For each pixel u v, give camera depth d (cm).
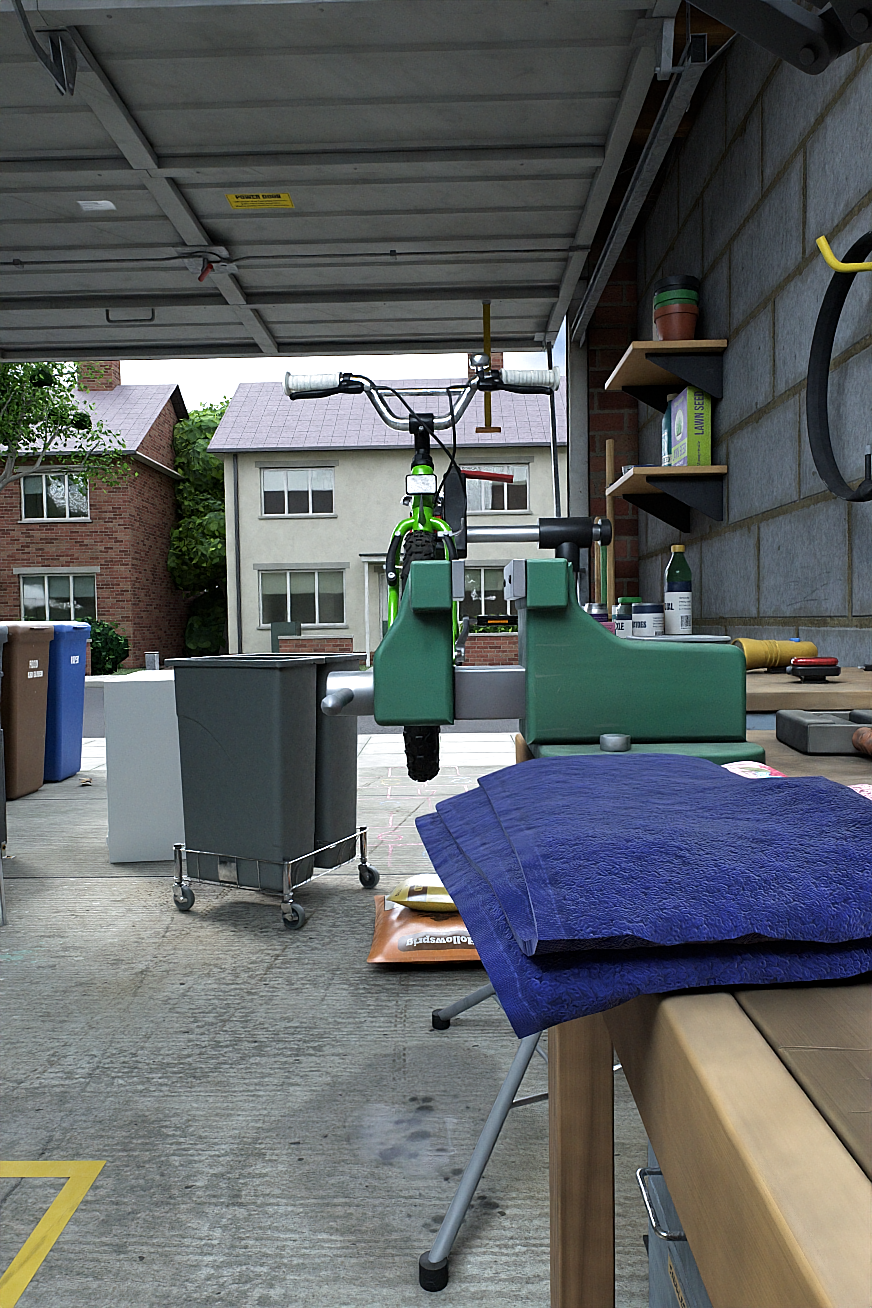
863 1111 17.4
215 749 300.0
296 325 339.1
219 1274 136.8
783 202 177.9
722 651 57.2
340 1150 168.3
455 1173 160.7
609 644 57.2
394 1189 156.5
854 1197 14.9
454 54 176.6
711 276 227.2
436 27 169.8
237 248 268.6
